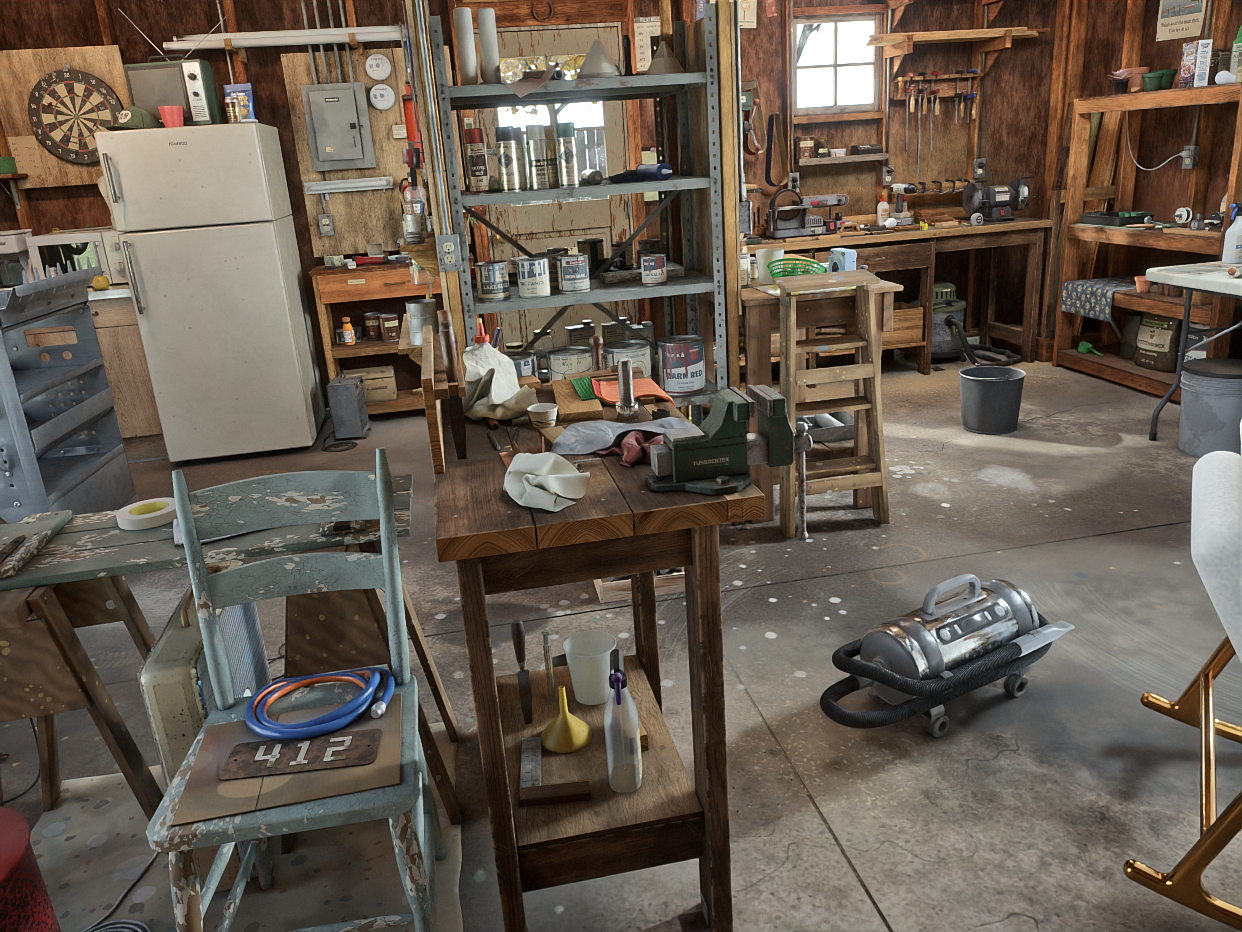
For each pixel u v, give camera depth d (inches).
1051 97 230.95
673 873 73.23
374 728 63.73
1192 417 152.92
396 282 199.07
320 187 199.44
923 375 217.59
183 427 183.75
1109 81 217.77
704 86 131.99
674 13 209.13
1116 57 214.66
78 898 74.94
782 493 133.74
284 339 182.46
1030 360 221.79
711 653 59.86
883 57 218.16
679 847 65.23
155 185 170.17
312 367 202.96
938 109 218.44
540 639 110.32
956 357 232.55
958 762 83.75
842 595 115.79
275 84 198.17
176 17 191.12
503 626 113.99
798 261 147.37
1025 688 92.91
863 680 85.04
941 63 223.93
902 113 225.72
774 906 69.39
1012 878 70.42
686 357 131.47
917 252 207.48
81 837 81.99
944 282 224.90
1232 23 183.20
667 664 103.04
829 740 88.05
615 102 209.10
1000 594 91.93
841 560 125.39
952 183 227.34
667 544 58.07
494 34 116.81
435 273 120.45
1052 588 113.84
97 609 83.80
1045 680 95.15
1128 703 90.44
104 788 88.44
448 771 87.38
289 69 194.07
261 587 67.65
